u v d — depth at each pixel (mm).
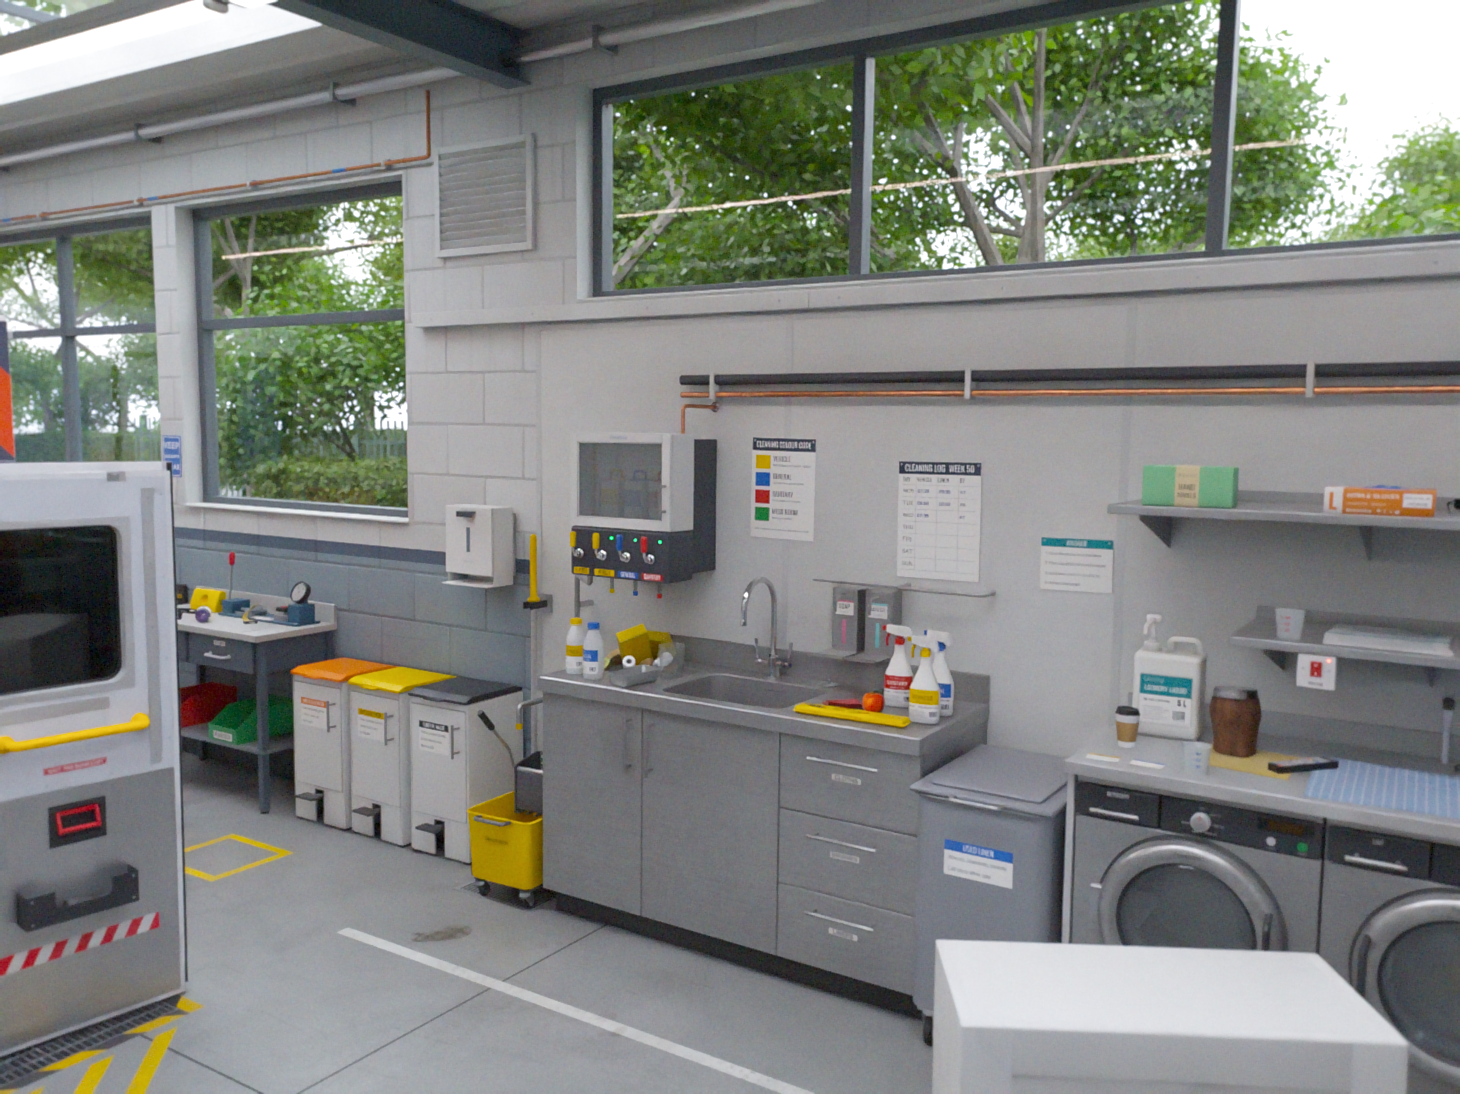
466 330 5167
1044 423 3808
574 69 4735
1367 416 3317
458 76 4955
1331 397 3361
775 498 4368
